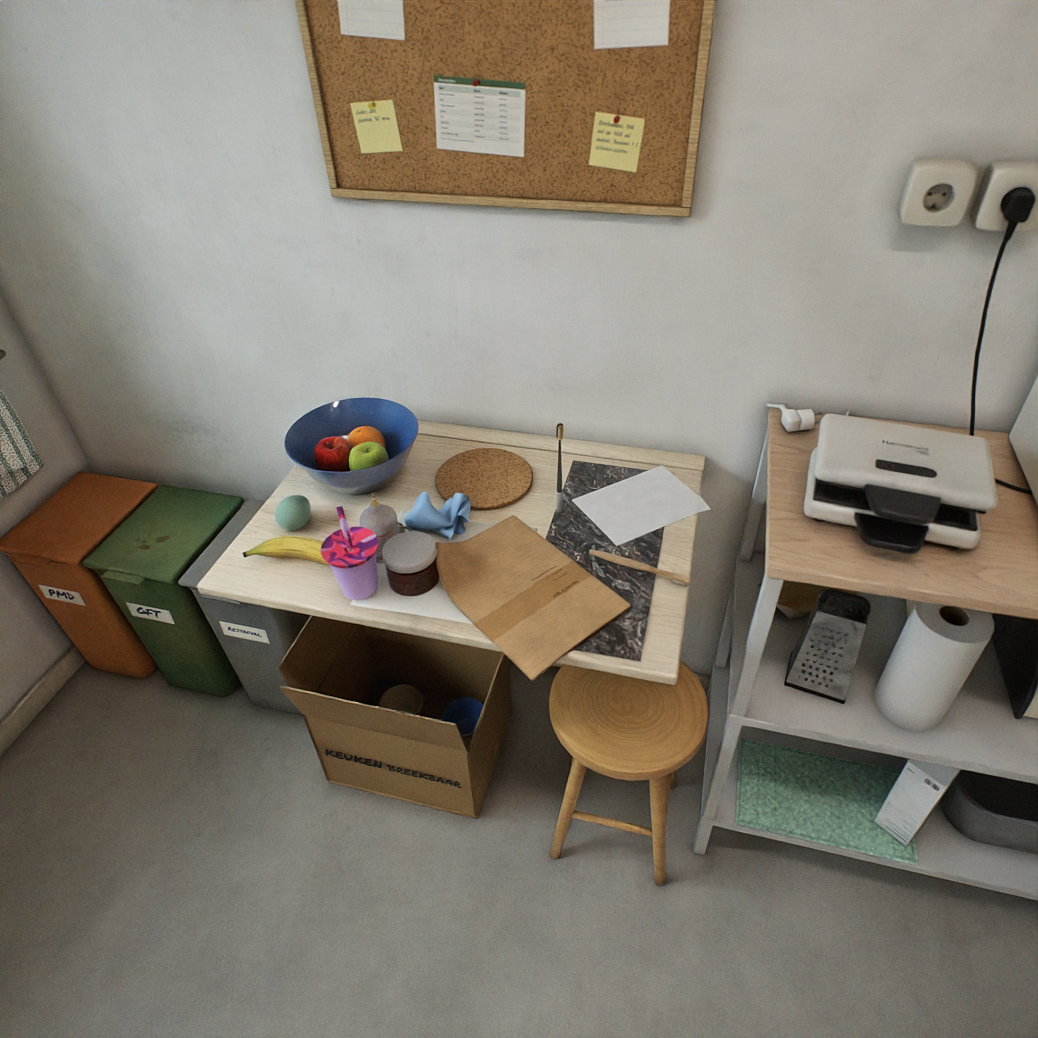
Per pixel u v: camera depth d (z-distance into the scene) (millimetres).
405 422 1435
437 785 1634
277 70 1206
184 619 1735
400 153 1228
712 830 1642
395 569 1155
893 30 969
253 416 1719
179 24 1200
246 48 1197
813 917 1497
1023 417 1187
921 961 1431
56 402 1862
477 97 1142
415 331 1456
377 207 1312
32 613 1884
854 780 1548
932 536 1038
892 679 1214
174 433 1826
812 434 1281
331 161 1262
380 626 1163
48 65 1303
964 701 1275
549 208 1216
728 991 1401
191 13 1185
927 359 1230
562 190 1198
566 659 1094
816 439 1269
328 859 1617
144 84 1280
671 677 1058
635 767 1274
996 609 980
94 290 1602
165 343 1646
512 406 1510
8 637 1826
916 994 1389
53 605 1855
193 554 1689
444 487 1392
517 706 1908
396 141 1217
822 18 981
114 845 1655
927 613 1130
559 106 1120
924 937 1463
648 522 1311
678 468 1433
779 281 1212
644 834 1478
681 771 1754
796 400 1338
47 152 1415
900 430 1099
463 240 1309
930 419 1295
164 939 1501
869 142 1056
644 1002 1391
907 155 1054
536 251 1287
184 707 1936
